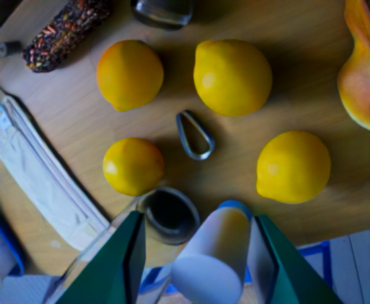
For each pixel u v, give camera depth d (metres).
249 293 0.565
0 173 0.458
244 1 0.230
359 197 0.258
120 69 0.229
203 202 0.325
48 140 0.378
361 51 0.188
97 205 0.390
